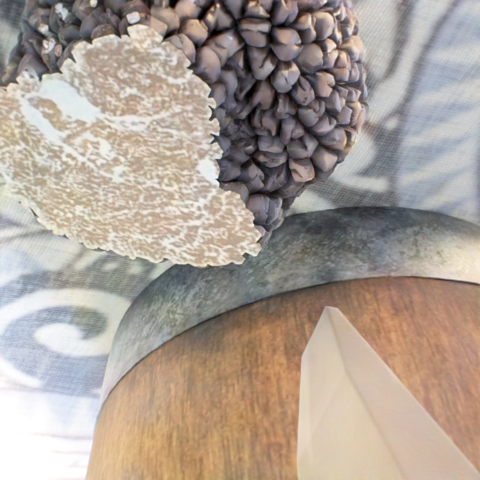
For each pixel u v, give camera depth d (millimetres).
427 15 207
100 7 154
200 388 217
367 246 234
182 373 224
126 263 252
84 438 312
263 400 207
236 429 205
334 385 130
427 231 242
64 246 244
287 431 200
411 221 243
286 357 213
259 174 166
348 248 233
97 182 170
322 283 226
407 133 230
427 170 240
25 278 253
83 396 296
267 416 204
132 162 164
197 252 176
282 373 210
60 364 284
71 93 156
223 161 159
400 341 212
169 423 216
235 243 172
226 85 151
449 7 207
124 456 222
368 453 118
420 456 113
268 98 157
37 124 163
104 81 152
